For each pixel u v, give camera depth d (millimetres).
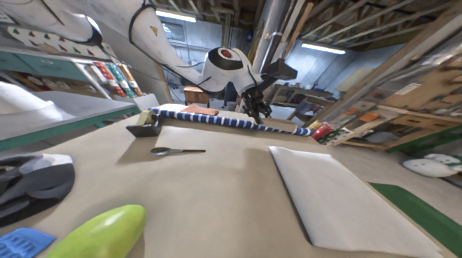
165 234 126
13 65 674
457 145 1337
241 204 167
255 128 405
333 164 293
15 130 232
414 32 1913
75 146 221
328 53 2745
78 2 165
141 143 257
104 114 377
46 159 170
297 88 3078
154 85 1185
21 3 151
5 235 105
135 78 1131
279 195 190
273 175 229
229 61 237
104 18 181
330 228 139
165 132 314
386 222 174
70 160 185
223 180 201
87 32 225
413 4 1531
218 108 2386
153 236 123
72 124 309
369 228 163
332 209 175
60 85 857
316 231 139
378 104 1184
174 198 161
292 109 3486
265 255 122
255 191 190
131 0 167
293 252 128
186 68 303
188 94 1110
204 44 2759
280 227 148
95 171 180
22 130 236
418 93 1052
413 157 1609
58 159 176
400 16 1781
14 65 674
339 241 128
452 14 674
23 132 238
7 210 117
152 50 236
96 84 761
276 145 340
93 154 210
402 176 1151
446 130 1241
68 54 981
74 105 375
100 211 135
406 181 1087
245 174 220
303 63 2964
